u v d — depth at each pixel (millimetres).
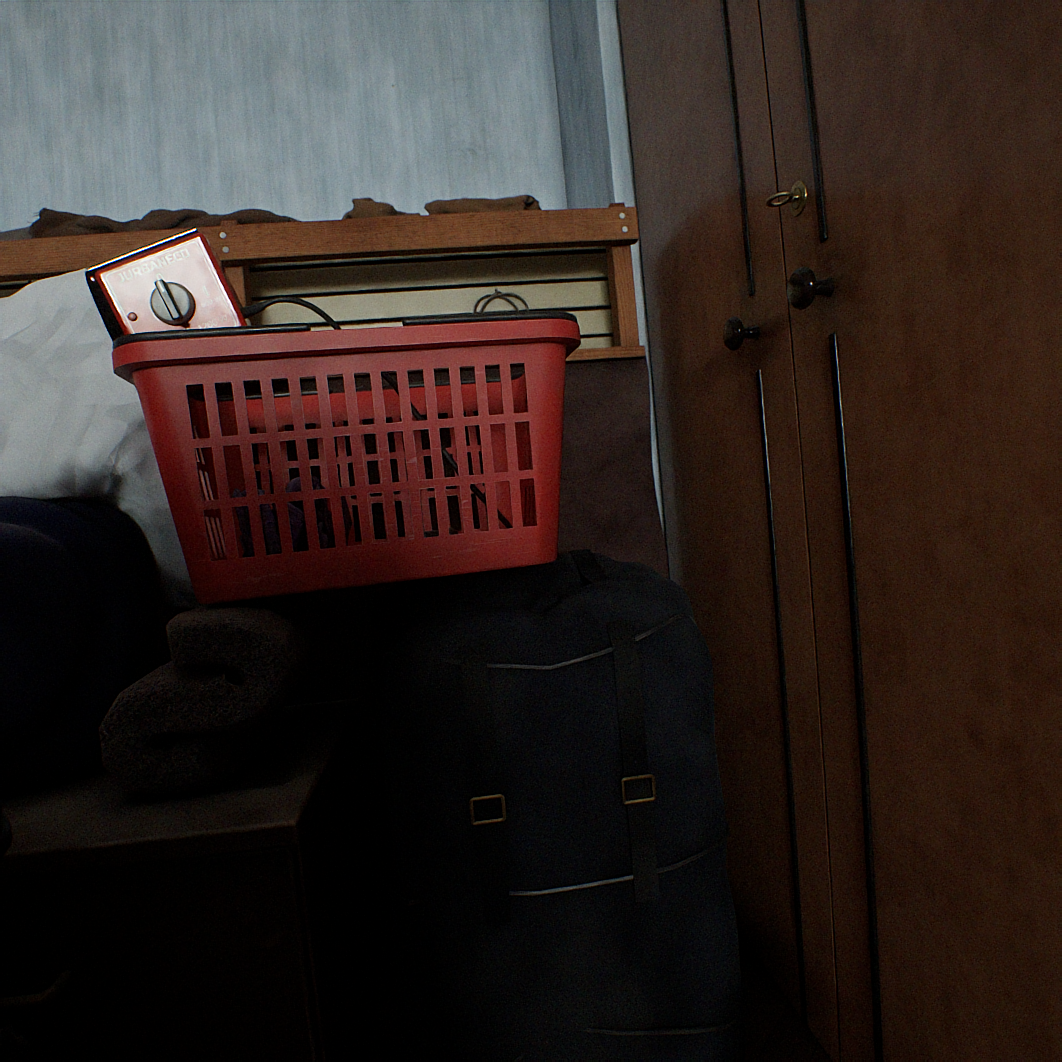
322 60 1435
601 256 1056
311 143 1436
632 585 735
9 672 584
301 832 528
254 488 616
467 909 678
